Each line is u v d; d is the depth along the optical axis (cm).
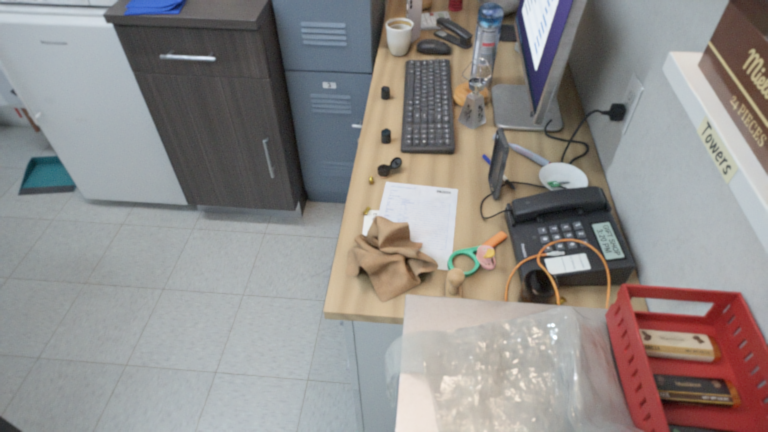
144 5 145.5
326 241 201.6
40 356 167.2
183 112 169.1
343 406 154.5
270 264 193.6
